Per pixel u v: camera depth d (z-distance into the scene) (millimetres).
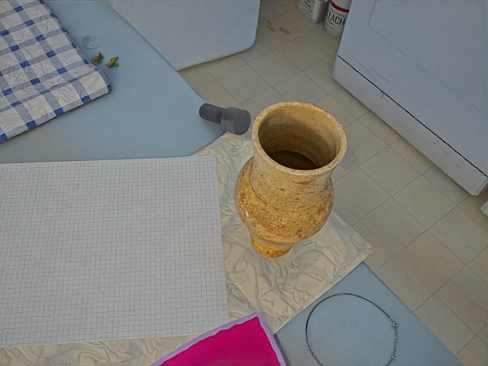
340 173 1719
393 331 496
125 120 627
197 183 578
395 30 1555
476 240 1601
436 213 1650
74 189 566
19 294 494
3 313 483
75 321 482
